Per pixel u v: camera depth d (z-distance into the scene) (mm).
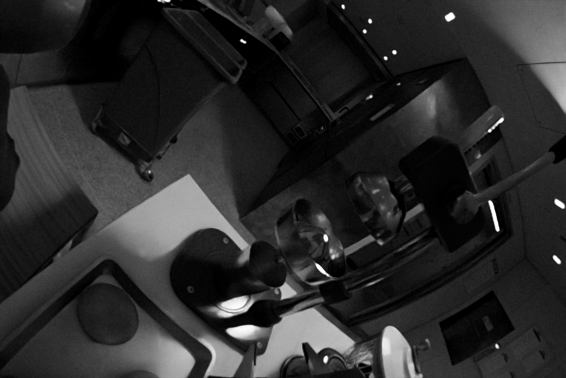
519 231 1386
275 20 3904
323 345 410
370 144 1484
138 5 947
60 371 61
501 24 669
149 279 239
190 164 1725
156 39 828
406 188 233
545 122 692
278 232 254
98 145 1044
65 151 815
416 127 1394
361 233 1667
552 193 797
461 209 179
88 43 862
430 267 2886
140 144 1118
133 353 148
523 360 581
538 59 548
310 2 3235
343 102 4437
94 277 171
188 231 353
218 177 1944
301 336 385
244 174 2347
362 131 1596
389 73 3243
